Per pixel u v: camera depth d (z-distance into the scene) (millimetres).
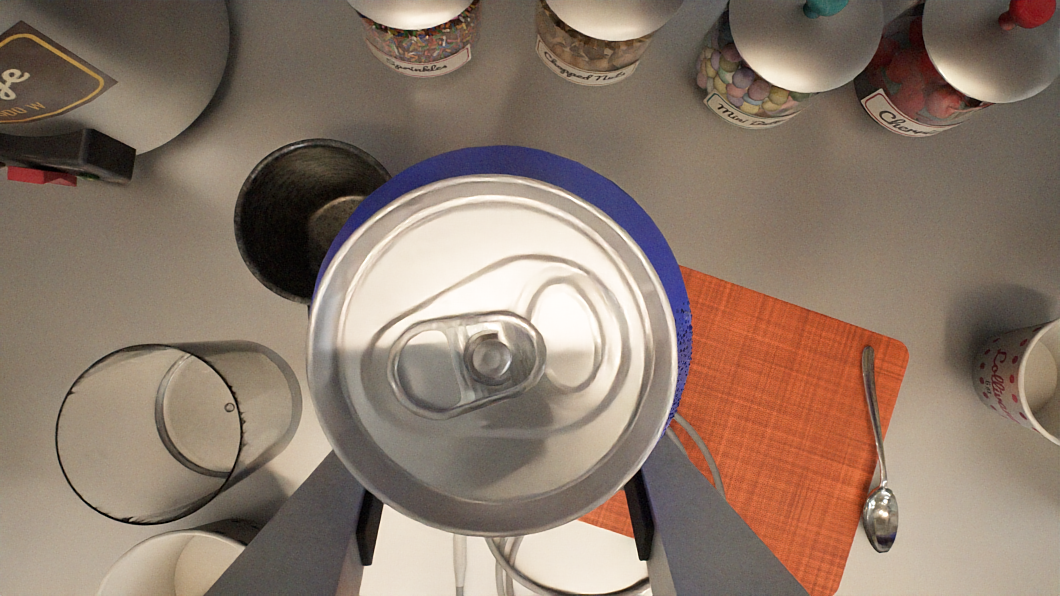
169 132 406
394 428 100
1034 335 402
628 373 98
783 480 445
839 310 452
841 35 361
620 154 447
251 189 348
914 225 457
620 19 356
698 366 444
